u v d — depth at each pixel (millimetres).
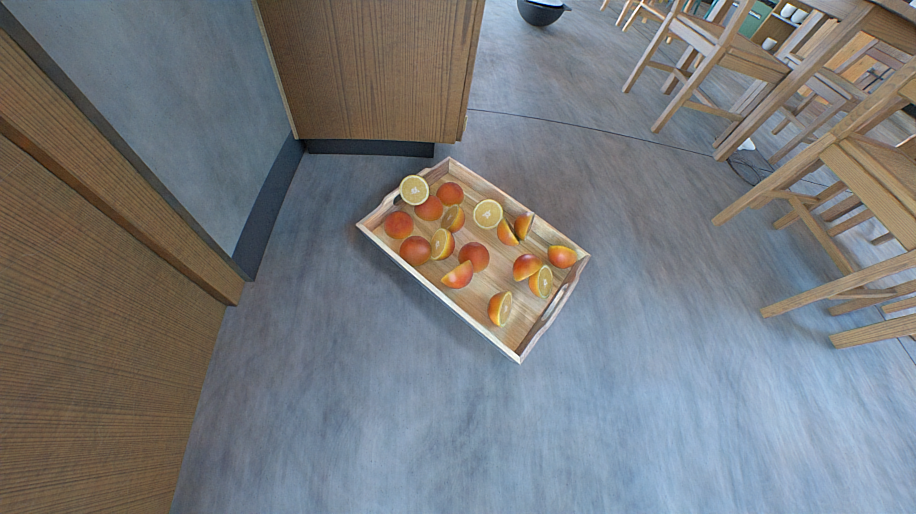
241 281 647
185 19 350
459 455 523
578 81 1386
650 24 2516
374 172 883
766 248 899
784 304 674
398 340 635
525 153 994
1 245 204
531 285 669
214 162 482
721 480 501
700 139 1258
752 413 581
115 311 339
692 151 1178
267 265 696
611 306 716
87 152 265
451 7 525
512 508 475
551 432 554
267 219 718
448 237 680
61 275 264
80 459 273
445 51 612
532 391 597
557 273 740
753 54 831
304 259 714
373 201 824
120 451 330
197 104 413
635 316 706
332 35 572
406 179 740
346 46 596
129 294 363
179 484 432
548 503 481
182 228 443
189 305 499
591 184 950
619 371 628
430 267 719
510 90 1231
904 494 474
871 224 1115
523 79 1310
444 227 748
